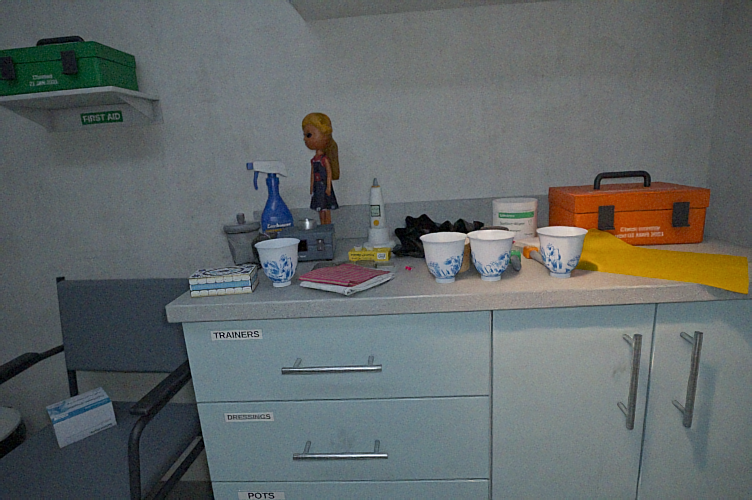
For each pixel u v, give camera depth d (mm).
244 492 835
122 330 1167
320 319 743
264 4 1079
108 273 1273
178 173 1191
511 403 760
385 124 1130
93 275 1277
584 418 759
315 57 1101
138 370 1174
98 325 1177
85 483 916
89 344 1188
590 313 713
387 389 767
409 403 771
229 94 1135
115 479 924
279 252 758
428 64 1090
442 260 726
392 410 776
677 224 878
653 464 773
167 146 1176
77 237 1252
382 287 752
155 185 1203
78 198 1224
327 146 1060
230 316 727
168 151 1179
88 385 1368
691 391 690
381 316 735
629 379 737
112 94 997
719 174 1070
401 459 799
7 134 1192
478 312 724
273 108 1137
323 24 1082
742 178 996
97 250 1258
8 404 1404
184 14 1094
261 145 1161
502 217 1029
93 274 1277
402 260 923
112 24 1109
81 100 1049
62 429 1036
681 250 858
